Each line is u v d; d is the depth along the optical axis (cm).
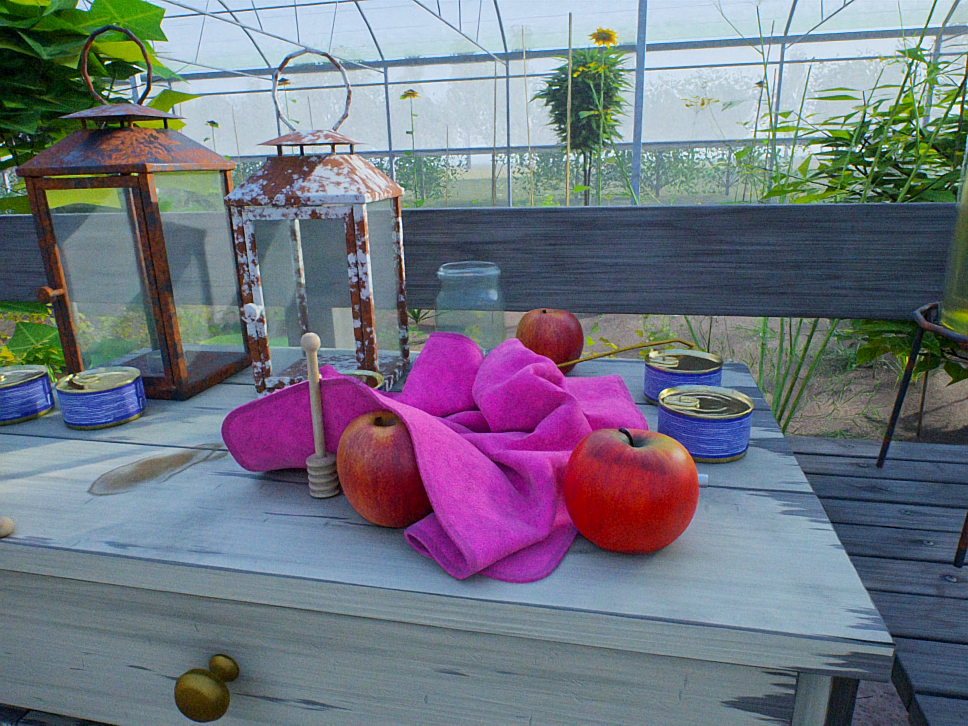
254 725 42.0
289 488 45.6
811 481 61.4
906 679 38.3
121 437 55.2
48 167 58.4
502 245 76.3
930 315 56.8
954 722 35.0
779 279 70.9
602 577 34.9
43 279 91.6
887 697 137.6
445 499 36.6
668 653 32.1
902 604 44.3
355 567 36.4
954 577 47.0
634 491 34.1
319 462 43.2
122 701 44.1
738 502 42.1
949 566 48.3
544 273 76.2
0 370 62.7
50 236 60.9
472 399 49.1
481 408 45.3
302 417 43.6
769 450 49.4
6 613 43.9
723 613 31.9
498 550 34.9
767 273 71.0
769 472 46.0
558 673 35.6
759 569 35.2
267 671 40.3
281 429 43.6
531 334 64.6
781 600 32.7
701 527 39.4
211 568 36.9
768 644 30.8
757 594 33.2
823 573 34.7
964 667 38.7
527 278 76.8
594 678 35.2
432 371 49.5
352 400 42.7
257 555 37.8
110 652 42.8
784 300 71.5
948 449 67.1
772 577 34.5
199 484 46.5
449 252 77.9
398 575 35.6
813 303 70.9
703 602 32.7
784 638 30.5
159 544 39.2
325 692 39.7
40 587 42.4
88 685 44.3
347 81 58.3
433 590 34.3
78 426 56.7
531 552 36.9
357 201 55.2
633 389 63.2
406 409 39.6
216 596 37.4
